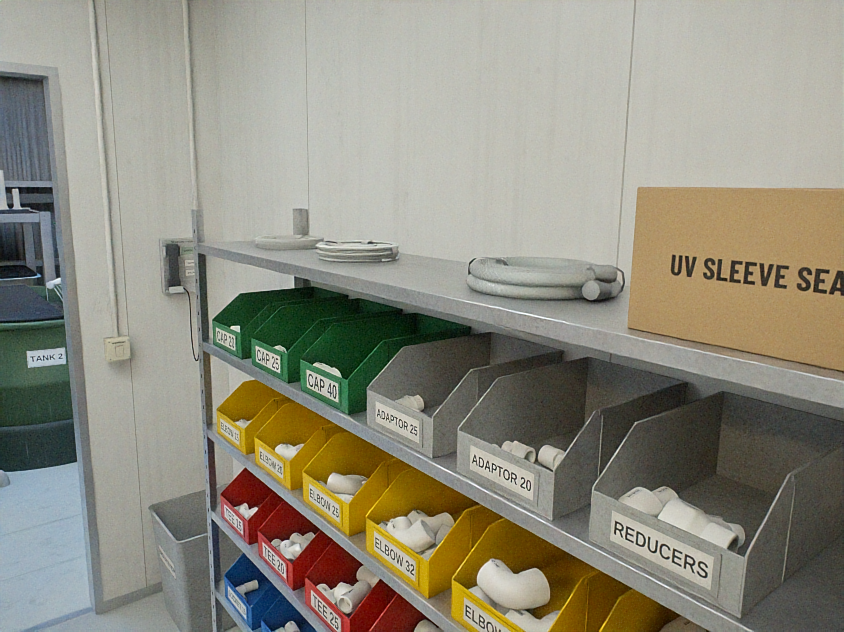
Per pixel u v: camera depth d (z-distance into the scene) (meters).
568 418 1.275
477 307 1.007
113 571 2.671
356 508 1.422
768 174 1.004
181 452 2.775
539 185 1.364
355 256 1.501
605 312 0.945
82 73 2.330
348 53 1.868
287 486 1.644
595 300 1.029
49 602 2.725
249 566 2.143
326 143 2.014
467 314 1.027
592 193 1.263
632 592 0.996
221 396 2.849
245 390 2.037
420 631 1.470
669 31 1.106
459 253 1.584
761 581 0.756
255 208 2.465
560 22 1.280
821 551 0.873
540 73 1.332
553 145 1.325
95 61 2.331
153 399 2.666
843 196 0.630
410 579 1.246
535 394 1.201
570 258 1.321
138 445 2.656
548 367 1.213
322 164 2.046
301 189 2.169
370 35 1.776
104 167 2.402
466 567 1.162
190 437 2.789
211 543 2.119
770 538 0.753
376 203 1.837
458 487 1.090
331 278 1.346
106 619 2.624
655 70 1.133
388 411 1.244
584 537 0.903
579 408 1.293
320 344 1.542
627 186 1.200
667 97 1.121
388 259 1.540
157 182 2.546
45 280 6.202
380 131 1.786
